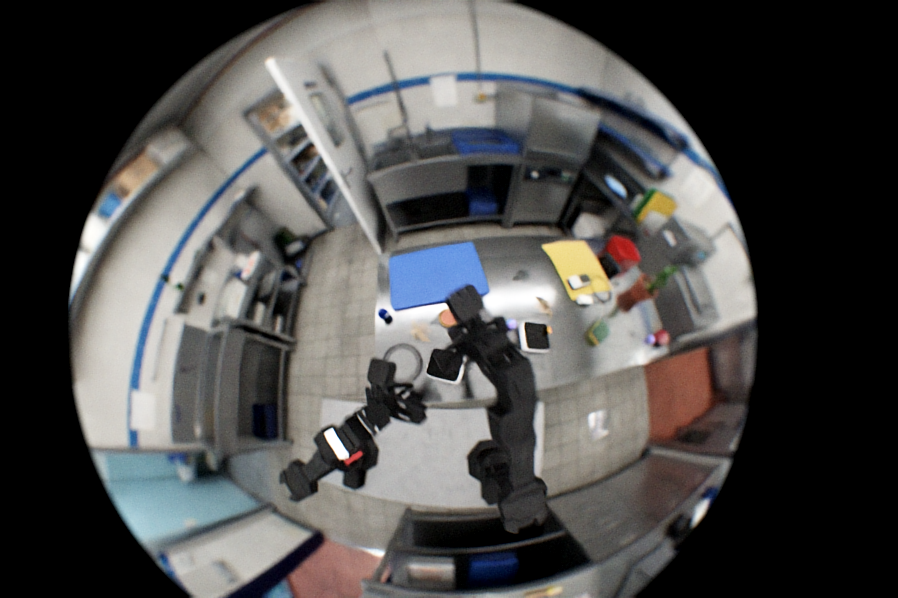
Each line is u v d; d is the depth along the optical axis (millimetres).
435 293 699
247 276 1325
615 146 540
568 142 656
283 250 2251
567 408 1149
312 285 2149
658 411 771
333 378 1687
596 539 294
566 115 460
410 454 682
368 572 924
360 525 1165
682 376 705
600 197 1081
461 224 1933
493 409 234
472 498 564
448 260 734
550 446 1093
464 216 1712
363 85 672
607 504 481
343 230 2374
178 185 522
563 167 894
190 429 769
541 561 430
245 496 1319
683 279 316
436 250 763
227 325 1060
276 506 1330
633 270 522
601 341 477
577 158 752
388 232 2131
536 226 1723
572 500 710
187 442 694
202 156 620
